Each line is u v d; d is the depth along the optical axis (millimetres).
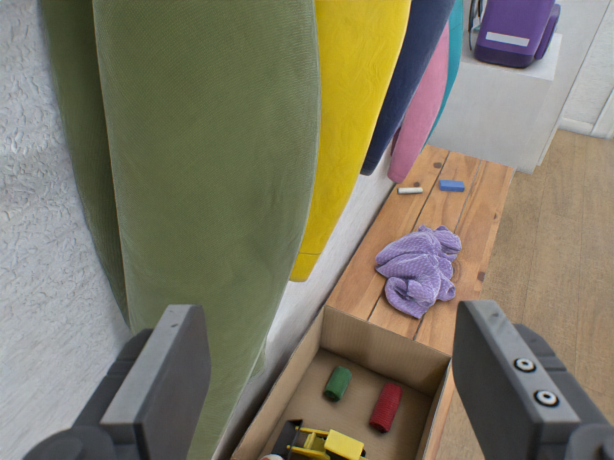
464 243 1371
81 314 398
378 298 1213
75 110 293
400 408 967
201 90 248
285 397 926
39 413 391
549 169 2521
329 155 539
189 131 259
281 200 314
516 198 2308
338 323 985
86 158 313
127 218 297
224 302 340
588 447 59
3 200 297
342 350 1039
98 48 241
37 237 331
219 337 360
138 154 264
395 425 939
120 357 89
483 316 91
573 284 1877
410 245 1237
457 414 1439
